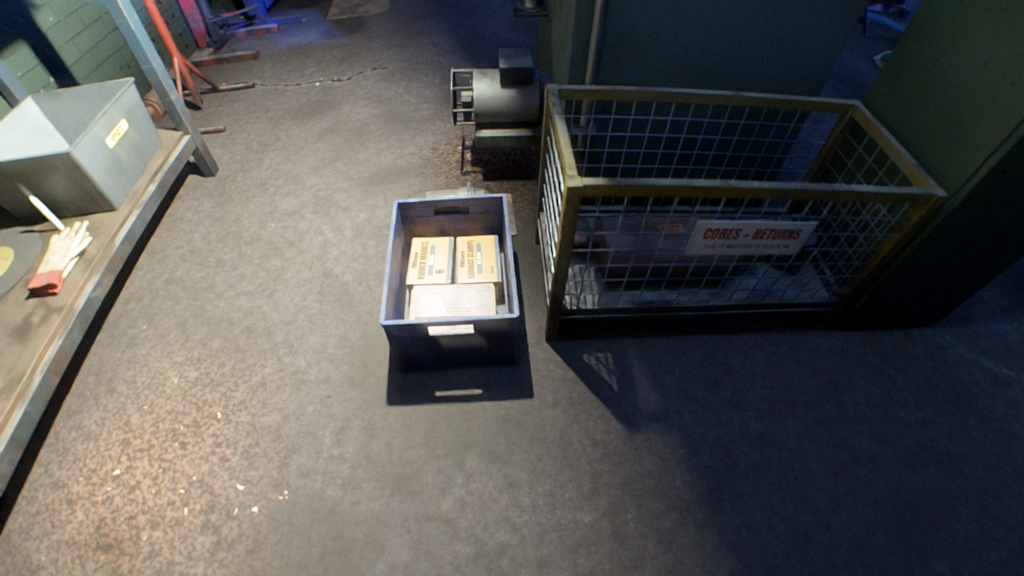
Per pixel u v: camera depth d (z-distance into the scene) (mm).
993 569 821
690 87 1078
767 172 1298
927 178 824
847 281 1070
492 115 1358
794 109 1019
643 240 1105
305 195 1572
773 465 992
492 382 1138
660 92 996
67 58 1550
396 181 1603
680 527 922
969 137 754
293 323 1246
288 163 1691
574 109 1135
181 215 1532
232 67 2254
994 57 687
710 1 903
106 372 1147
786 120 1147
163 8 2087
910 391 1090
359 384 1135
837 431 1034
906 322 1178
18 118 1212
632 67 1038
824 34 948
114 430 1046
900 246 918
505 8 2623
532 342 1205
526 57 1280
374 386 1132
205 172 1639
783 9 907
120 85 1271
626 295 1156
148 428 1053
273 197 1571
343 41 2377
